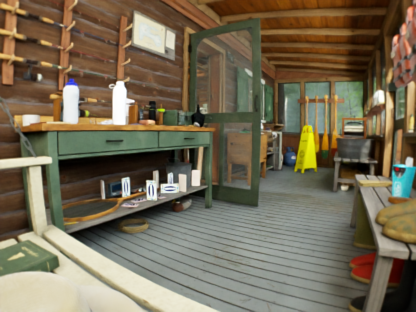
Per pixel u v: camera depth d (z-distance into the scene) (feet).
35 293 0.839
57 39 4.502
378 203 3.135
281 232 5.669
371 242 4.380
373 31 8.713
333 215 6.730
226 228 6.007
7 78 3.679
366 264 3.601
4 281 0.857
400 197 2.797
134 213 6.961
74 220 4.004
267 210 7.467
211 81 11.469
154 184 5.692
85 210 4.692
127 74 6.431
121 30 5.917
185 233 5.650
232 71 12.306
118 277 1.471
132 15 6.259
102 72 5.709
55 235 2.016
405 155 5.176
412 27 3.517
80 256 1.693
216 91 11.377
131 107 5.805
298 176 13.629
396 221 1.942
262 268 4.041
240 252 4.696
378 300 1.906
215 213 7.203
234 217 6.839
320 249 4.638
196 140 6.780
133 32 6.331
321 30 9.894
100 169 5.916
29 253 1.496
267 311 2.889
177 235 5.517
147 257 4.382
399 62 4.624
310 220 6.421
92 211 4.652
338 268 3.849
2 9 3.449
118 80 6.074
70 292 0.853
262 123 16.873
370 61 11.552
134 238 5.214
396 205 2.272
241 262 4.285
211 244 5.075
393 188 3.103
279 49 14.259
